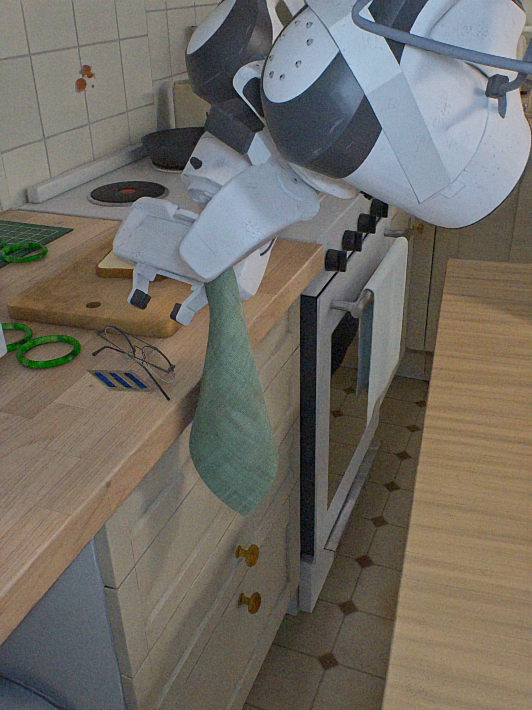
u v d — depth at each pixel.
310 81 0.365
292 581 1.417
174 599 0.875
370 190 0.428
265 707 1.389
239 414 0.686
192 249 0.532
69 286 0.924
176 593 0.878
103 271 0.944
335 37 0.350
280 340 1.128
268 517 1.194
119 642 0.775
